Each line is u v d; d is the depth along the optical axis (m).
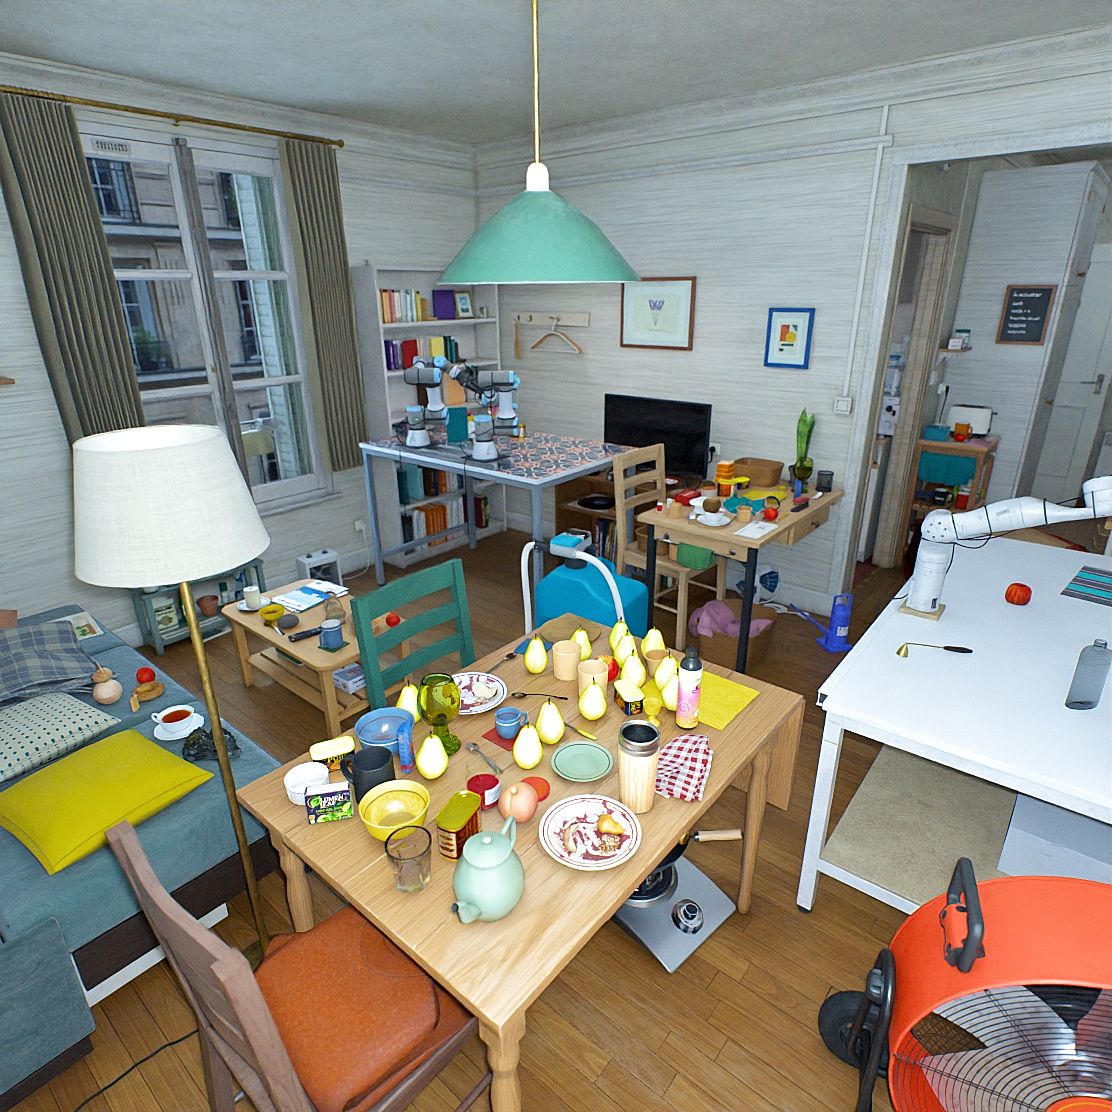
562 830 1.363
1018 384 4.262
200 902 1.910
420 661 2.152
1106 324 5.300
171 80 3.045
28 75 2.791
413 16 2.357
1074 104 2.675
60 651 2.595
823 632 3.745
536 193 1.192
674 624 3.850
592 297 4.338
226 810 1.898
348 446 4.187
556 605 2.879
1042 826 1.868
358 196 4.052
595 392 4.533
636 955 1.948
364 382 4.331
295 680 3.063
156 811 1.827
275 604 3.201
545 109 3.607
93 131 3.038
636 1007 1.807
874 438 3.595
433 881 1.259
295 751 2.823
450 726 1.704
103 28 2.436
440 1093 1.619
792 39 2.615
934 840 2.029
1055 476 5.783
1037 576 2.578
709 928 2.011
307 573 4.127
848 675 1.939
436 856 1.314
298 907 1.592
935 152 2.992
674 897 2.072
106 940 1.731
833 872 1.966
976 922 1.155
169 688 2.458
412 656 2.121
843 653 3.530
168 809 1.884
